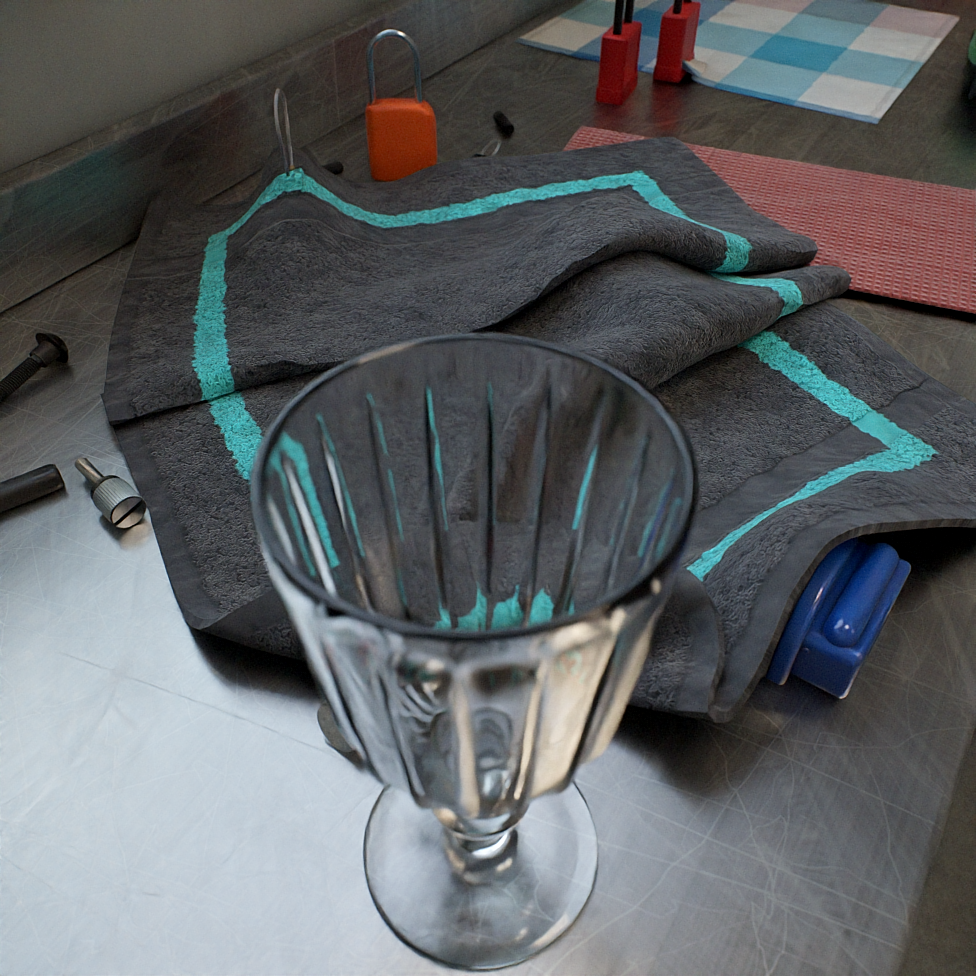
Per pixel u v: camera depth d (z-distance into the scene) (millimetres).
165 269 539
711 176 615
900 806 310
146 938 280
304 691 341
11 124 498
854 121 694
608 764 320
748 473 412
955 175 632
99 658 351
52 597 372
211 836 302
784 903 287
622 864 295
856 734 329
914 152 657
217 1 578
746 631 321
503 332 487
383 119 595
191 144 578
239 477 412
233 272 522
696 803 310
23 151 509
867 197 602
